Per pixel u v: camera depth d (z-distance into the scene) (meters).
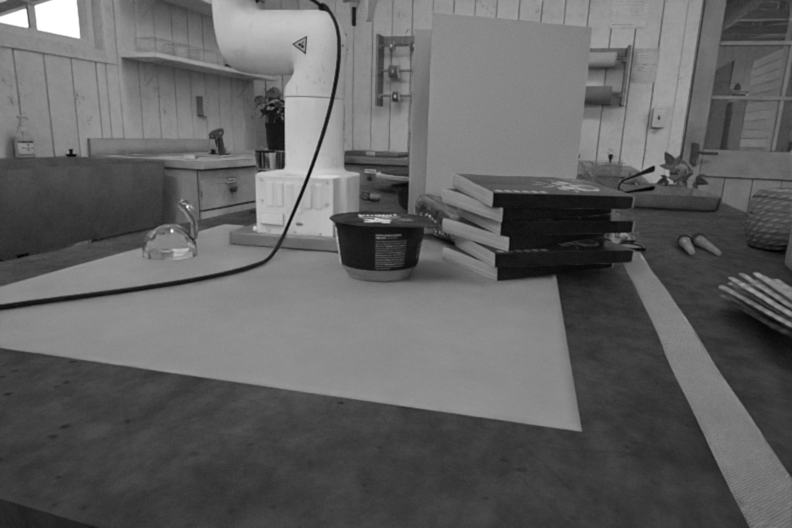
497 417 0.297
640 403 0.318
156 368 0.343
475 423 0.290
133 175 2.219
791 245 0.679
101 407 0.293
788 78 3.122
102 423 0.278
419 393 0.321
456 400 0.314
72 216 1.975
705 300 0.533
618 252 0.611
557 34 0.820
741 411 0.311
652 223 1.031
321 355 0.371
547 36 0.817
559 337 0.420
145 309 0.452
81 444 0.259
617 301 0.520
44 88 2.394
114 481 0.233
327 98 0.706
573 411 0.306
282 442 0.267
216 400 0.305
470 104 0.811
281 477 0.240
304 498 0.226
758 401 0.326
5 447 0.254
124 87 2.815
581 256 0.598
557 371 0.358
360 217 0.580
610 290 0.558
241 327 0.418
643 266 0.668
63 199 1.927
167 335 0.397
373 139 3.919
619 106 3.403
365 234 0.535
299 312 0.457
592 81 3.418
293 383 0.329
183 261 0.617
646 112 3.366
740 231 0.971
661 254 0.747
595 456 0.263
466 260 0.621
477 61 0.799
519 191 0.571
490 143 0.834
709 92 3.245
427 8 3.615
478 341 0.406
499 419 0.295
